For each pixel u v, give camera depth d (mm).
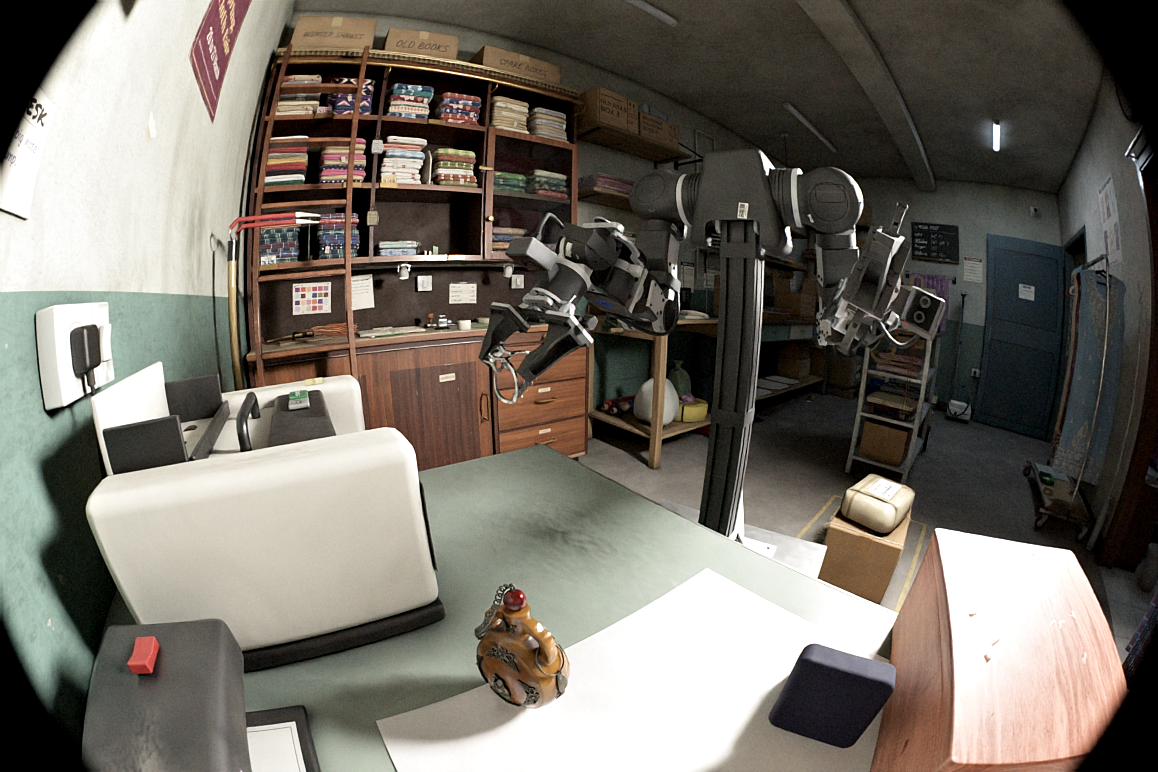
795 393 4292
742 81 2340
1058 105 750
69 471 149
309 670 200
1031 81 780
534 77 1853
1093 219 1023
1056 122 916
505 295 2369
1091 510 970
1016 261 2433
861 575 1154
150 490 136
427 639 255
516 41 1975
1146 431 482
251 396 286
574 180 2126
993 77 1023
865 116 2353
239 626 171
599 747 176
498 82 1649
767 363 4441
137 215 295
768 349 4400
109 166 182
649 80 2533
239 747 78
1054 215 1913
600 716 199
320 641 210
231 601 168
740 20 1578
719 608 293
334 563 213
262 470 184
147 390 220
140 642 84
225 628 129
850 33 1243
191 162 482
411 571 248
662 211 665
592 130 2234
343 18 1157
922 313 321
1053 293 2105
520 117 1885
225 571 166
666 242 669
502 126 1825
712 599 305
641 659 246
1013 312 2583
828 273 560
